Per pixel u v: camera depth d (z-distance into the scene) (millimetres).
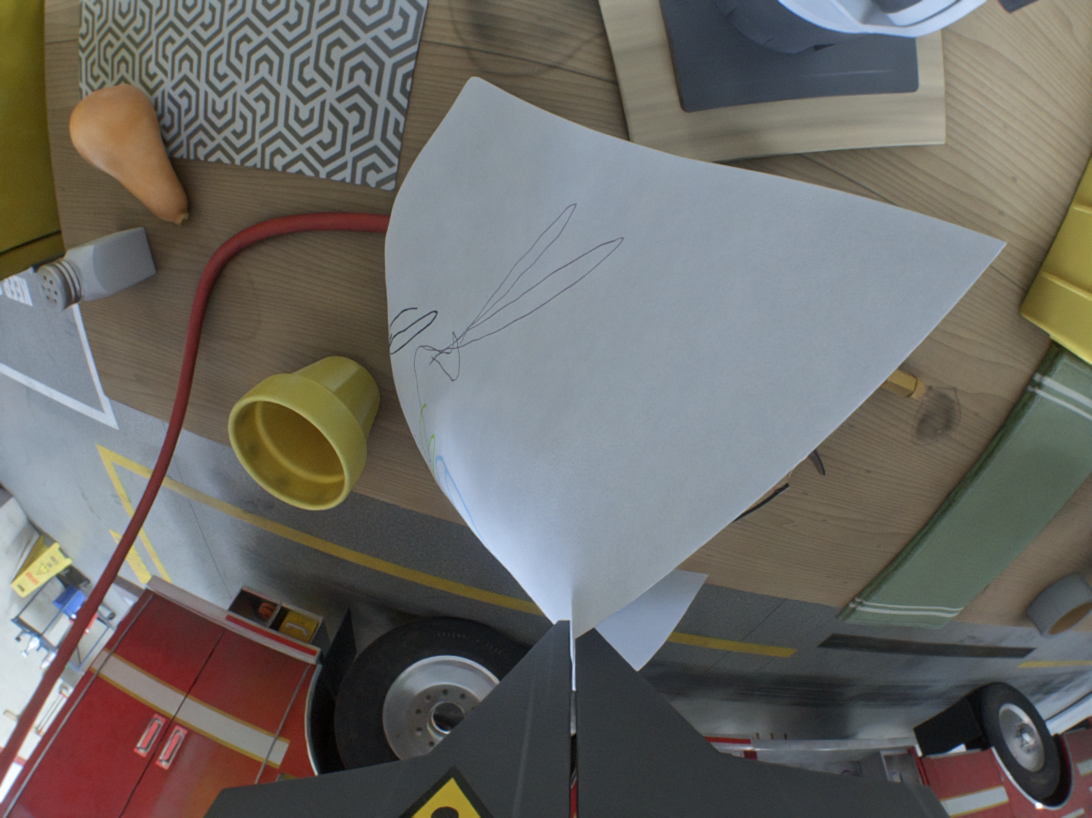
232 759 1282
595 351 117
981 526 367
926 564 403
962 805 1592
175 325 347
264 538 2072
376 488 428
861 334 55
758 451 60
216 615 1708
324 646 2012
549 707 55
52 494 2385
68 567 3188
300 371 304
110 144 202
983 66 173
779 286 73
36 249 325
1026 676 2452
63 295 231
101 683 1255
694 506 64
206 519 2078
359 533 1914
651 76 208
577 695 58
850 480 362
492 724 51
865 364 52
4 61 198
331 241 294
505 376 161
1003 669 2343
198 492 1951
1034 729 2088
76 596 3115
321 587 2252
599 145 178
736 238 91
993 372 285
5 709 2337
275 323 336
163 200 253
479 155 233
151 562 2567
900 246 54
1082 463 307
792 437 57
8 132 237
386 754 1544
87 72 214
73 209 285
